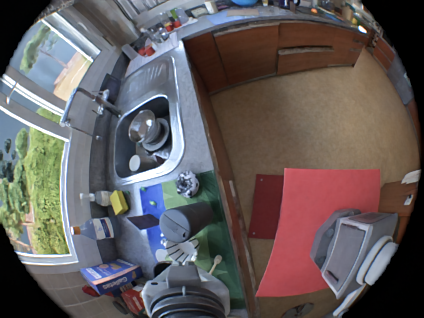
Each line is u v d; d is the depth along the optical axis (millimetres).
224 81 1320
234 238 387
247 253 623
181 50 675
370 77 737
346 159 848
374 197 181
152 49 750
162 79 635
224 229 347
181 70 601
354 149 822
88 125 552
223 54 964
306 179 326
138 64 810
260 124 1266
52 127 340
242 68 1160
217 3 764
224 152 1010
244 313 203
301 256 253
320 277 181
